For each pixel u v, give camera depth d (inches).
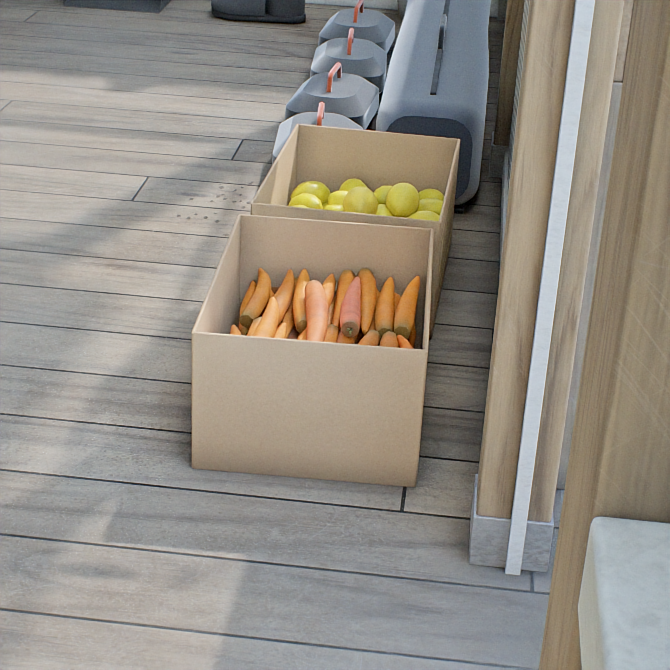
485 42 123.65
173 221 102.89
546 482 63.77
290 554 66.17
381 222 84.33
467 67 113.29
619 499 17.02
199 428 71.36
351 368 69.08
